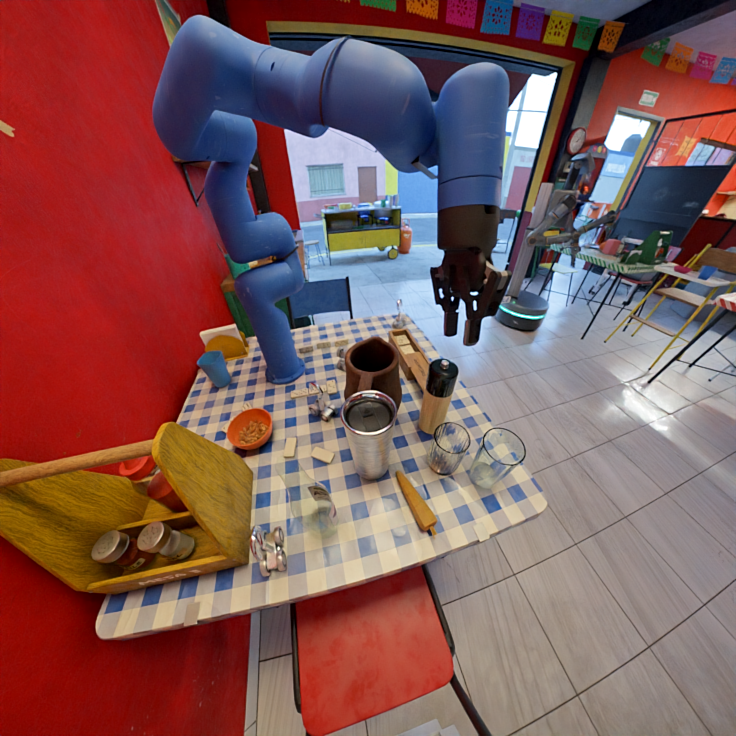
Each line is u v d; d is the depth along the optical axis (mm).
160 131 277
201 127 263
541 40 1715
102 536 279
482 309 262
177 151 293
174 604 290
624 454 1147
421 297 2829
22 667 201
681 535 826
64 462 209
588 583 755
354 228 3797
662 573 743
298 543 358
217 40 197
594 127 2274
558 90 2078
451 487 422
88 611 278
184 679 392
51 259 318
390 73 166
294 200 2221
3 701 181
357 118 193
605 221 1702
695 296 1491
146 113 583
